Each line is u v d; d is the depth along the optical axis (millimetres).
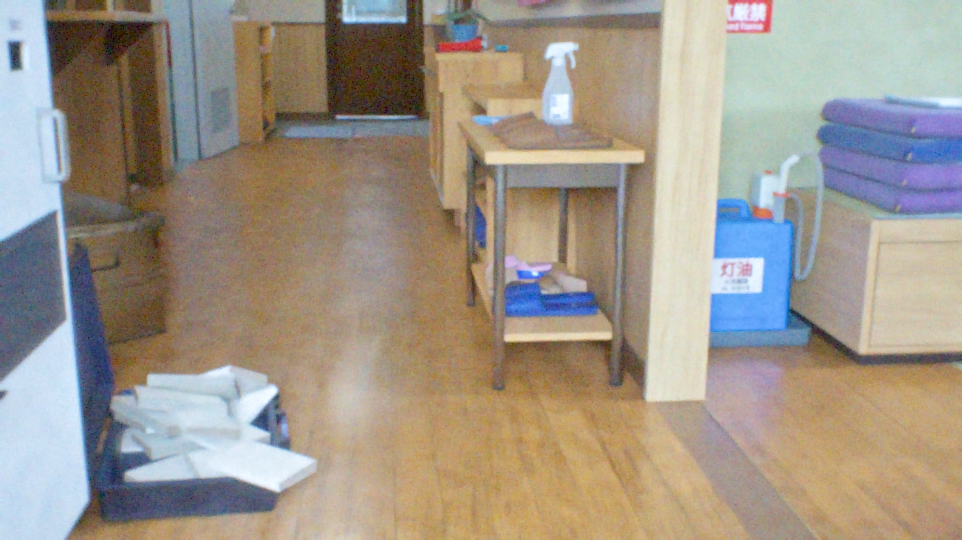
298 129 8755
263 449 1910
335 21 9726
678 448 2176
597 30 2971
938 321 2649
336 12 9708
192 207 5028
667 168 2315
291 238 4304
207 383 2090
